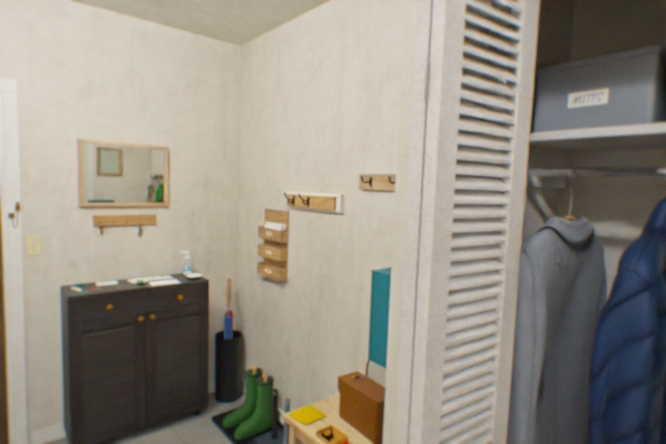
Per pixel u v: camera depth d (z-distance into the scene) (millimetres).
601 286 1207
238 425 2705
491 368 845
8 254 2300
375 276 1159
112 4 2420
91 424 2378
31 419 2451
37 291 2412
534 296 970
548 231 1008
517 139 816
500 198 814
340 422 2006
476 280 793
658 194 1187
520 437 965
